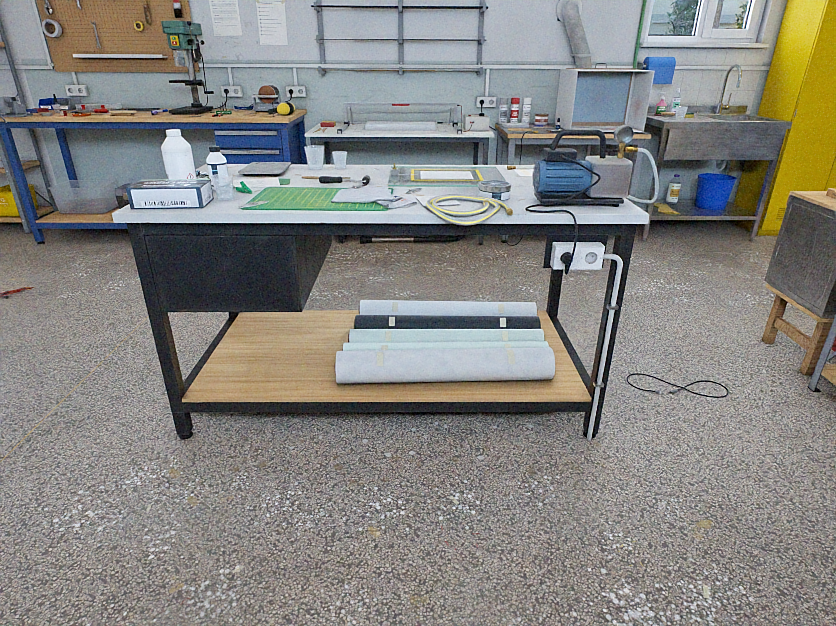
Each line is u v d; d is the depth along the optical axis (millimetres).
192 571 1480
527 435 2018
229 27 4011
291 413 2135
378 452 1928
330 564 1503
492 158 4448
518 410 1946
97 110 3876
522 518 1655
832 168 4046
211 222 1600
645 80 3723
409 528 1618
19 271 3512
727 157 3863
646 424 2082
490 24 4020
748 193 4411
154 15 3954
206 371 2076
